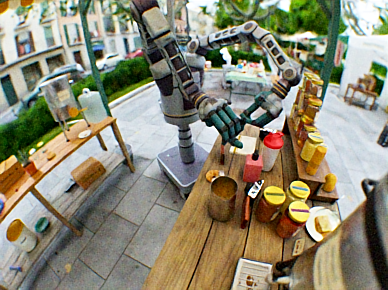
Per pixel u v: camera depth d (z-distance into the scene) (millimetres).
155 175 1936
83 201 1288
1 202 605
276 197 514
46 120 2813
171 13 923
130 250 1181
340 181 1597
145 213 1501
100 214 1470
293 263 312
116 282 935
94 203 1582
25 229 787
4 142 1897
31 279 710
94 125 1442
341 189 1499
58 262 966
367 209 136
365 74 3151
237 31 851
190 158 1646
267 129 1033
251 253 489
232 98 3990
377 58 2879
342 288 116
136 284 943
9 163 776
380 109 3614
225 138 644
